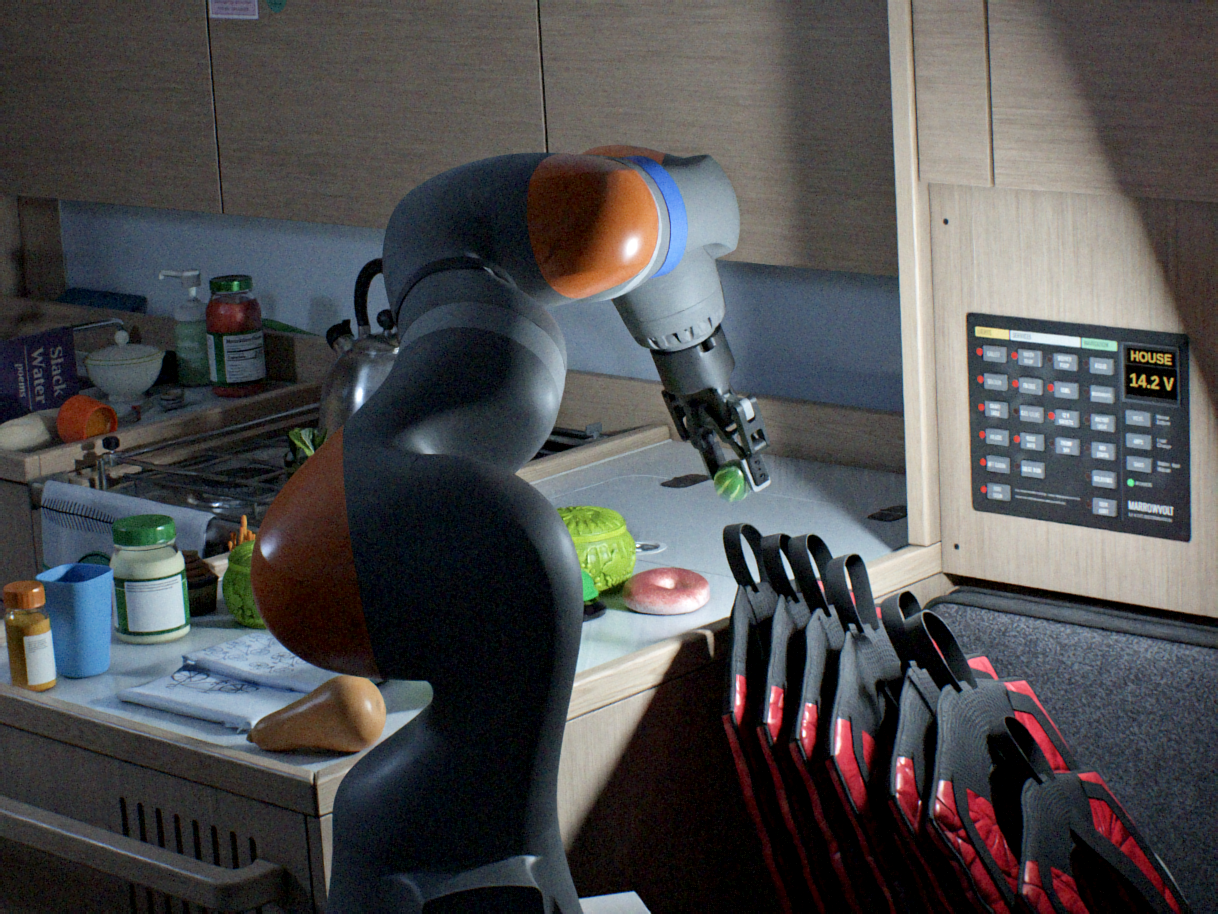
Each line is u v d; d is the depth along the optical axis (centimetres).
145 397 413.9
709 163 290.9
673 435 369.6
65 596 283.9
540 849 225.6
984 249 298.0
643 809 278.6
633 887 278.6
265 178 401.4
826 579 279.3
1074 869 269.5
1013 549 302.3
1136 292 286.5
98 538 364.4
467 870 220.7
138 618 295.7
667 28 348.1
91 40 421.6
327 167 392.6
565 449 397.1
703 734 283.8
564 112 361.8
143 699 276.5
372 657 221.1
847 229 335.4
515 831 223.3
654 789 279.4
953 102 295.1
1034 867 251.5
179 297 446.7
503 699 220.0
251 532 311.9
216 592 307.7
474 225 251.9
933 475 306.6
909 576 305.3
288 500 225.2
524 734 221.5
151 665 289.8
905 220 300.8
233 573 300.4
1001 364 298.8
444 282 244.1
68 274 464.4
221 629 300.6
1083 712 291.2
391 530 218.6
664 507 337.7
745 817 289.7
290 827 251.7
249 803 254.9
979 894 248.1
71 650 285.5
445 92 375.1
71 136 428.7
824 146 335.5
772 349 369.6
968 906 252.9
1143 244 285.0
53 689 283.8
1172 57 276.8
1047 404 295.8
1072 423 293.6
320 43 389.1
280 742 260.9
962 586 310.5
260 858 255.3
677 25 347.0
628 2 351.5
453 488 220.1
